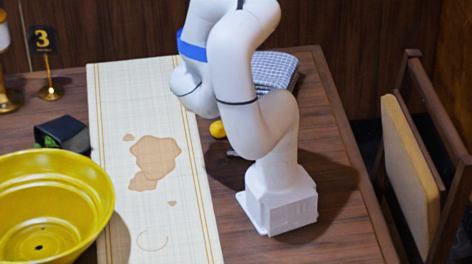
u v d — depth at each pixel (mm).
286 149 1860
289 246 1910
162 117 2235
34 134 2091
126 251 1907
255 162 2108
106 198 1872
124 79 2353
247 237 1932
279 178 1902
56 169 1956
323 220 1965
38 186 1953
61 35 2902
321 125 2202
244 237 1932
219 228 1953
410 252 2926
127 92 2312
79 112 2257
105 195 1879
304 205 1916
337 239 1922
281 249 1905
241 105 1693
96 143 2166
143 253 1902
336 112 2238
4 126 2223
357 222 1958
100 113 2250
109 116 2241
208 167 2098
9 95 2277
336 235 1931
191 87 1873
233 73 1659
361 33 3047
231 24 1650
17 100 2276
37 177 1955
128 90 2318
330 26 3015
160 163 2110
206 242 1922
